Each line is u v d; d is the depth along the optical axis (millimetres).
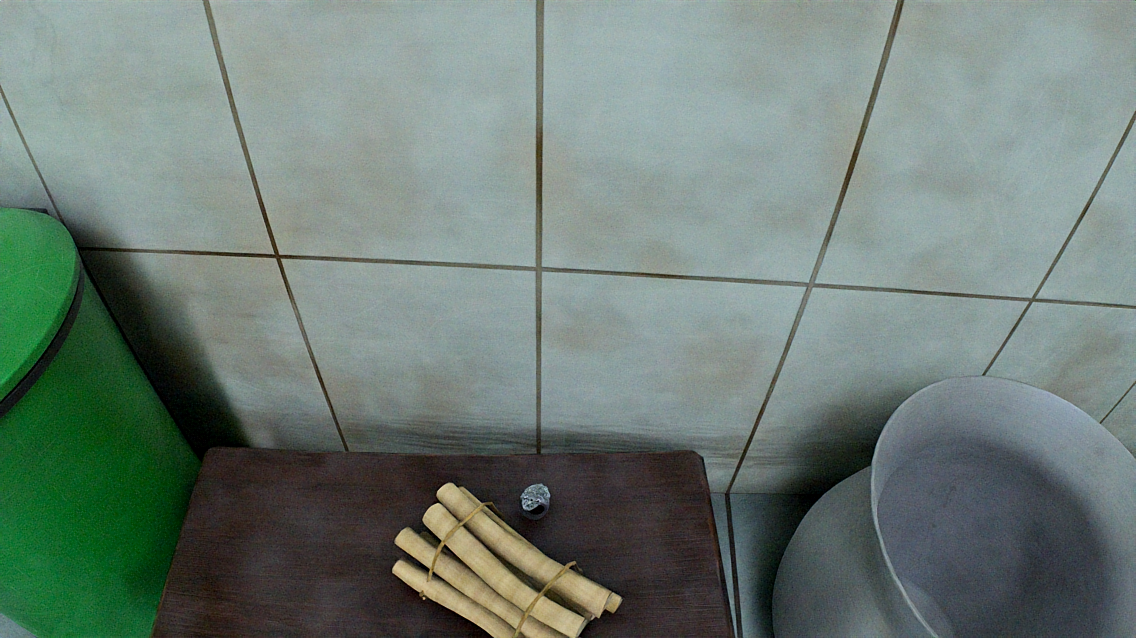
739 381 550
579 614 412
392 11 349
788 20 338
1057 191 393
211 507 478
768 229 439
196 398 625
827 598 425
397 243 468
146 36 359
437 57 368
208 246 480
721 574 457
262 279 501
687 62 361
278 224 461
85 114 399
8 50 362
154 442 475
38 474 353
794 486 664
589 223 446
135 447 444
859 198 415
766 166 405
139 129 407
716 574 453
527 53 364
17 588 379
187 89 386
